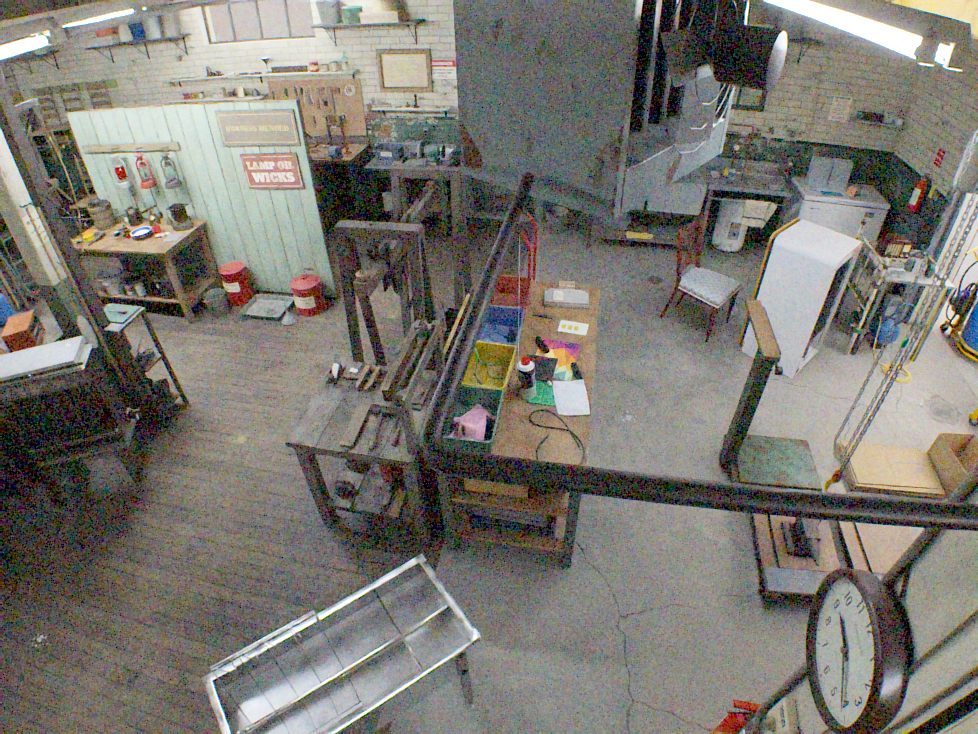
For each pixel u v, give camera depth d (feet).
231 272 16.525
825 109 17.144
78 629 8.752
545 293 12.184
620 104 3.099
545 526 9.831
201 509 11.020
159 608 9.223
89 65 20.369
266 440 12.610
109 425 10.286
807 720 3.480
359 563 10.133
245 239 16.596
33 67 20.708
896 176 17.236
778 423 12.920
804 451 11.770
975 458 11.216
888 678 2.456
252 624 9.099
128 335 15.978
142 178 15.782
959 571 2.274
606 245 20.153
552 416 9.296
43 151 23.410
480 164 4.060
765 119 17.779
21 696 7.670
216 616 9.178
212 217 16.277
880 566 9.325
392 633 7.240
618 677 8.445
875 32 4.295
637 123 4.043
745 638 8.860
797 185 17.935
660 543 10.433
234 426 12.960
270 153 14.585
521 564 10.133
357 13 17.228
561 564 10.019
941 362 14.665
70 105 21.666
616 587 9.727
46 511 10.239
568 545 9.582
